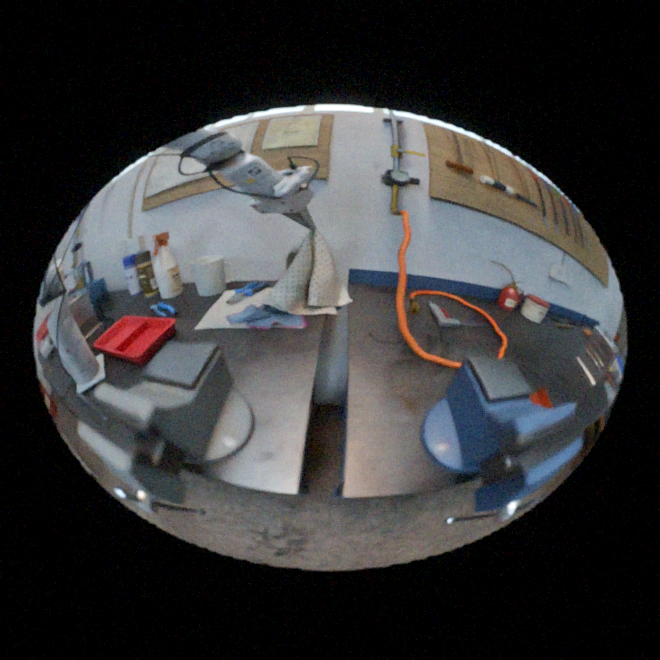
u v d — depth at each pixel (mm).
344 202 540
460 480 195
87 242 500
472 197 432
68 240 379
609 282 416
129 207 436
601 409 193
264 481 204
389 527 553
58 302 159
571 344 488
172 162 315
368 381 366
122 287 747
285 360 402
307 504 704
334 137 341
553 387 326
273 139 326
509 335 508
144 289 621
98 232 485
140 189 391
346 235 622
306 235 477
